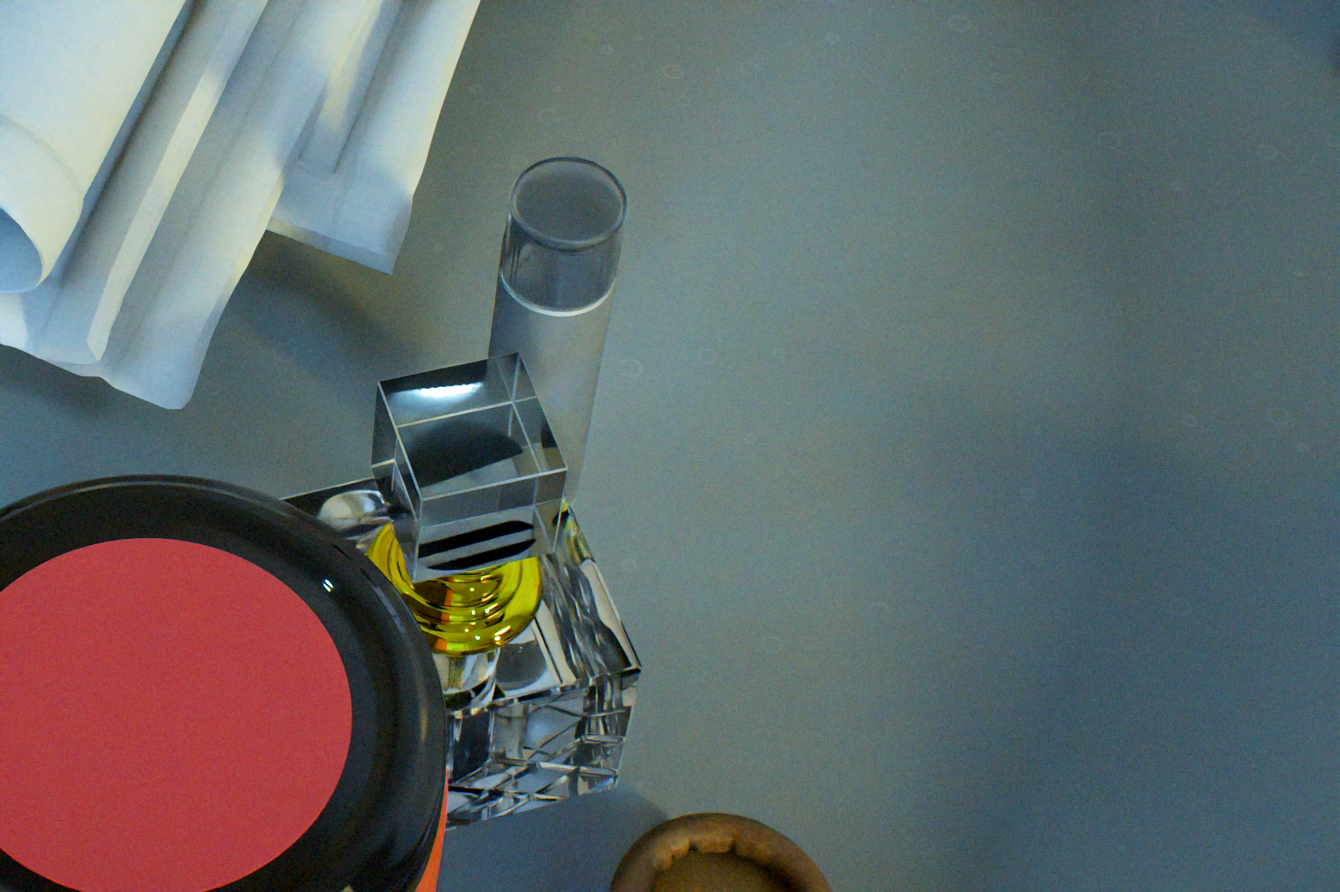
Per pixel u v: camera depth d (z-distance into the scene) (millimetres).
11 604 346
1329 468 453
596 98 501
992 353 467
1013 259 478
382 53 456
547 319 403
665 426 459
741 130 496
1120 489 451
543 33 511
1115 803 418
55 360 421
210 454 457
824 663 432
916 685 430
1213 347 467
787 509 449
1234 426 458
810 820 417
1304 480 451
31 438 459
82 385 465
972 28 510
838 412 460
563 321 403
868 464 454
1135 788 420
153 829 328
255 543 352
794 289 475
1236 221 482
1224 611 437
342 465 455
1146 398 461
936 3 513
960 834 415
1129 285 475
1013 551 444
